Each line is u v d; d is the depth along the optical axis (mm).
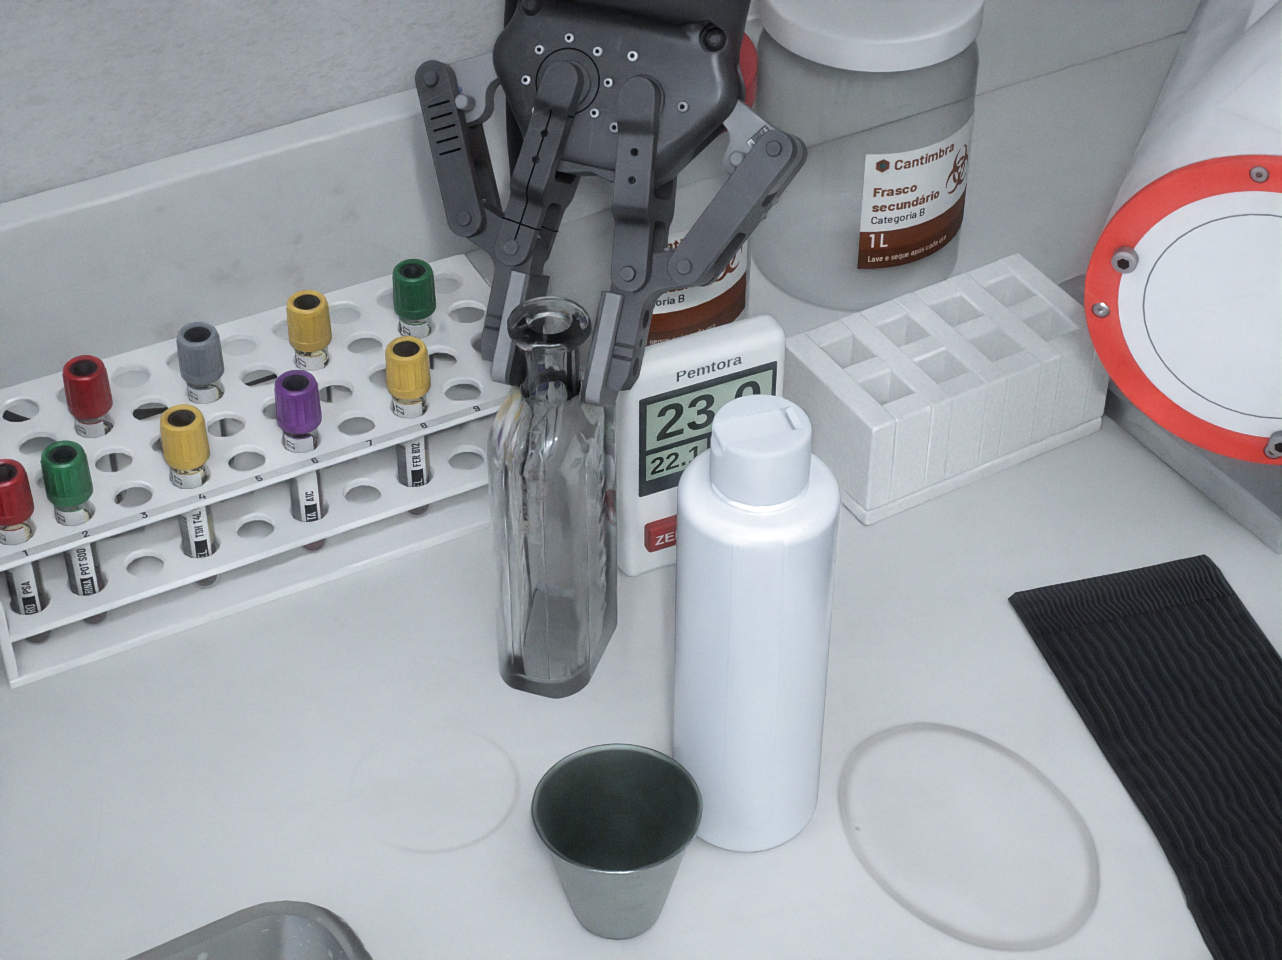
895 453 938
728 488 738
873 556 944
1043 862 830
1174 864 825
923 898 818
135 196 988
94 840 835
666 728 875
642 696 887
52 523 869
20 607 882
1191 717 874
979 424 955
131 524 870
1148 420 983
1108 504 967
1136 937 806
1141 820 844
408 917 811
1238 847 829
